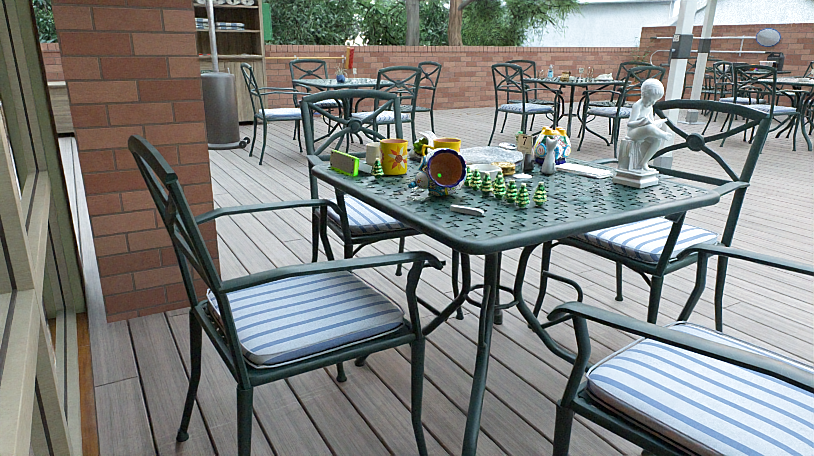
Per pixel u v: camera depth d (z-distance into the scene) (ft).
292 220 12.144
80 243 10.930
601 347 7.197
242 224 11.848
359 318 4.558
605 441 5.531
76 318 7.798
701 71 26.972
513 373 6.604
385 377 6.503
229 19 25.328
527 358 6.923
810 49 29.905
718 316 7.142
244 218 12.248
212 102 19.382
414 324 4.590
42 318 3.916
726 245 6.782
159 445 5.383
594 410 3.690
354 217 7.163
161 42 7.044
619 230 6.752
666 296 8.670
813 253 10.542
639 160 5.394
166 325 7.635
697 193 5.163
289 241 10.875
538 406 6.011
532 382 6.435
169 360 6.804
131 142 4.147
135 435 5.512
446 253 10.342
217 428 5.621
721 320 7.165
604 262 9.990
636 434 3.473
